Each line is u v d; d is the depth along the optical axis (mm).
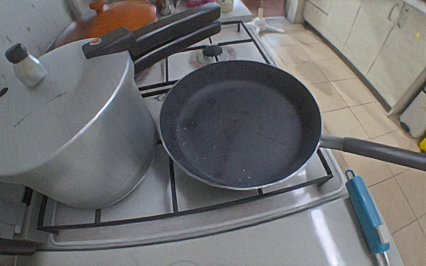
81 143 156
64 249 255
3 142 136
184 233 272
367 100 1551
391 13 1127
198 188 317
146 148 271
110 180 222
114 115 182
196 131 331
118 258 217
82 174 184
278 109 352
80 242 259
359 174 1156
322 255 210
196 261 216
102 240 265
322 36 2134
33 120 147
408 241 856
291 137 315
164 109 317
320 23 2017
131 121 227
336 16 1732
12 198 222
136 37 229
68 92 166
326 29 1946
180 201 305
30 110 153
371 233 201
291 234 230
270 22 2459
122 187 246
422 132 1202
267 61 450
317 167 328
